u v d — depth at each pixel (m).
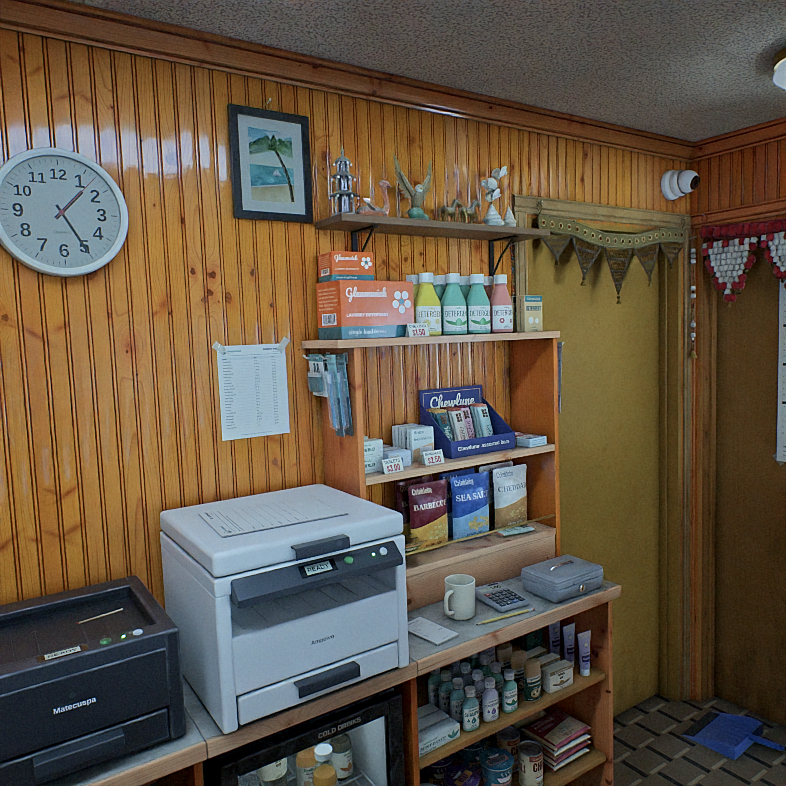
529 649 2.114
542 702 1.817
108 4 1.400
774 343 2.566
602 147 2.404
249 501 1.598
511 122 2.139
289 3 1.423
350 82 1.793
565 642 1.988
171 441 1.594
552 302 2.422
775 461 2.598
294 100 1.726
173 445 1.597
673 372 2.757
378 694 1.517
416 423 2.001
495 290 1.965
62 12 1.387
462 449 1.900
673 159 2.643
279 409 1.746
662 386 2.792
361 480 1.667
